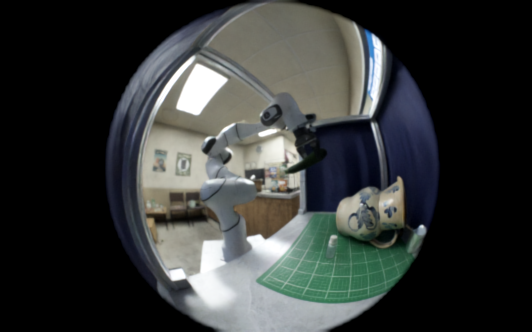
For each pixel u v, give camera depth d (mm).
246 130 522
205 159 2717
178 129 1907
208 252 344
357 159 537
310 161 388
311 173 714
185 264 566
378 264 68
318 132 705
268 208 1352
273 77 1122
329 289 82
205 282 95
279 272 172
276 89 1387
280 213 1246
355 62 398
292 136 3426
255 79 310
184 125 1948
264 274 165
